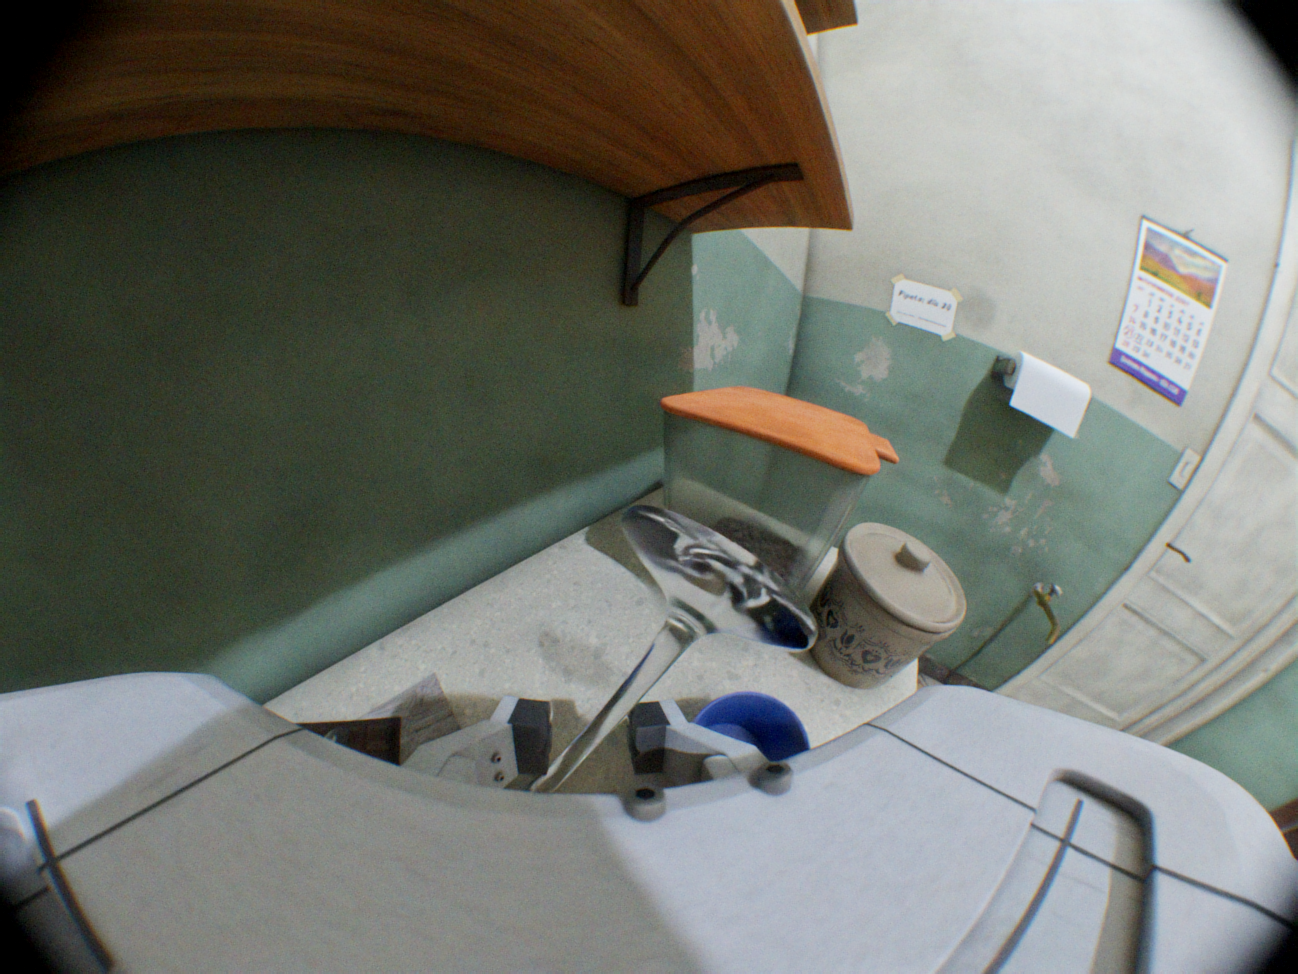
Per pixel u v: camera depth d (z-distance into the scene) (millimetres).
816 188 129
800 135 77
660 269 292
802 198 151
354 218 67
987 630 568
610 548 353
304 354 85
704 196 186
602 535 374
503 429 244
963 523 598
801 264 623
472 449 227
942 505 641
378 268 99
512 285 183
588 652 230
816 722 172
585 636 244
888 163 307
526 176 130
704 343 430
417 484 194
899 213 381
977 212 229
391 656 177
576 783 133
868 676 180
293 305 65
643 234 246
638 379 356
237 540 71
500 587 279
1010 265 241
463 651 205
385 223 84
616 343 302
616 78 51
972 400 479
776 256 494
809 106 53
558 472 320
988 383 425
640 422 396
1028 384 291
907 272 463
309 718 95
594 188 175
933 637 133
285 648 106
